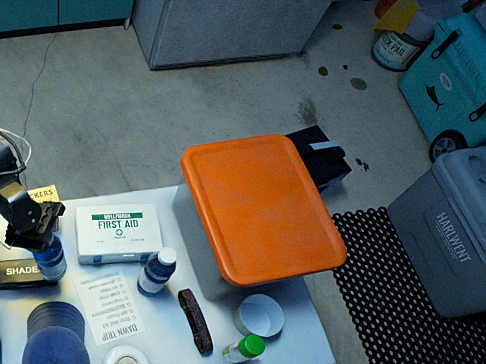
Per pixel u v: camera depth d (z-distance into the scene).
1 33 2.511
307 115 2.313
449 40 1.997
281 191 1.007
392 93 2.382
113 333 1.101
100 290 1.146
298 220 0.976
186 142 2.241
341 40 2.548
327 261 0.932
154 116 2.309
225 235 0.962
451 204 1.682
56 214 0.791
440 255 1.785
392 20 2.238
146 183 2.143
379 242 2.012
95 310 1.125
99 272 1.166
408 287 1.922
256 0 2.012
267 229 0.968
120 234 1.133
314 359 1.072
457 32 1.965
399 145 2.237
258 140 1.060
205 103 2.345
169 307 1.128
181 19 2.061
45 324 1.078
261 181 1.018
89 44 2.524
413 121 2.302
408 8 2.153
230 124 2.288
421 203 1.838
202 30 2.141
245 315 1.112
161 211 1.240
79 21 2.439
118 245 1.122
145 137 2.254
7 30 2.422
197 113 2.317
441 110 2.118
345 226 2.034
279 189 1.009
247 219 0.978
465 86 1.955
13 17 2.346
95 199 1.256
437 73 2.112
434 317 1.853
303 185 1.013
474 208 1.595
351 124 2.291
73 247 1.197
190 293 1.093
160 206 1.246
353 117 2.310
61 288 1.150
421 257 1.892
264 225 0.972
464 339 1.823
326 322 1.861
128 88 2.387
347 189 2.128
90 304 1.132
